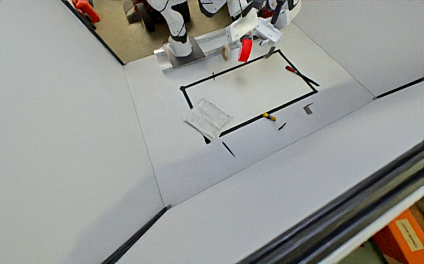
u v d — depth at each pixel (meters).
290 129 0.754
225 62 0.943
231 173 0.664
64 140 0.308
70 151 0.310
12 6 0.332
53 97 0.329
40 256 0.197
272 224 0.158
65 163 0.288
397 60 0.696
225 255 0.146
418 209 0.461
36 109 0.280
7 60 0.269
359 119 0.493
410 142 0.185
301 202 0.172
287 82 0.878
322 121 0.773
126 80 0.871
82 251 0.248
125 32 2.134
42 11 0.423
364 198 0.108
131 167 0.506
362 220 0.103
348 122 0.539
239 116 0.784
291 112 0.795
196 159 0.690
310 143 0.500
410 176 0.119
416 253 0.351
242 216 0.211
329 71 0.915
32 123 0.262
